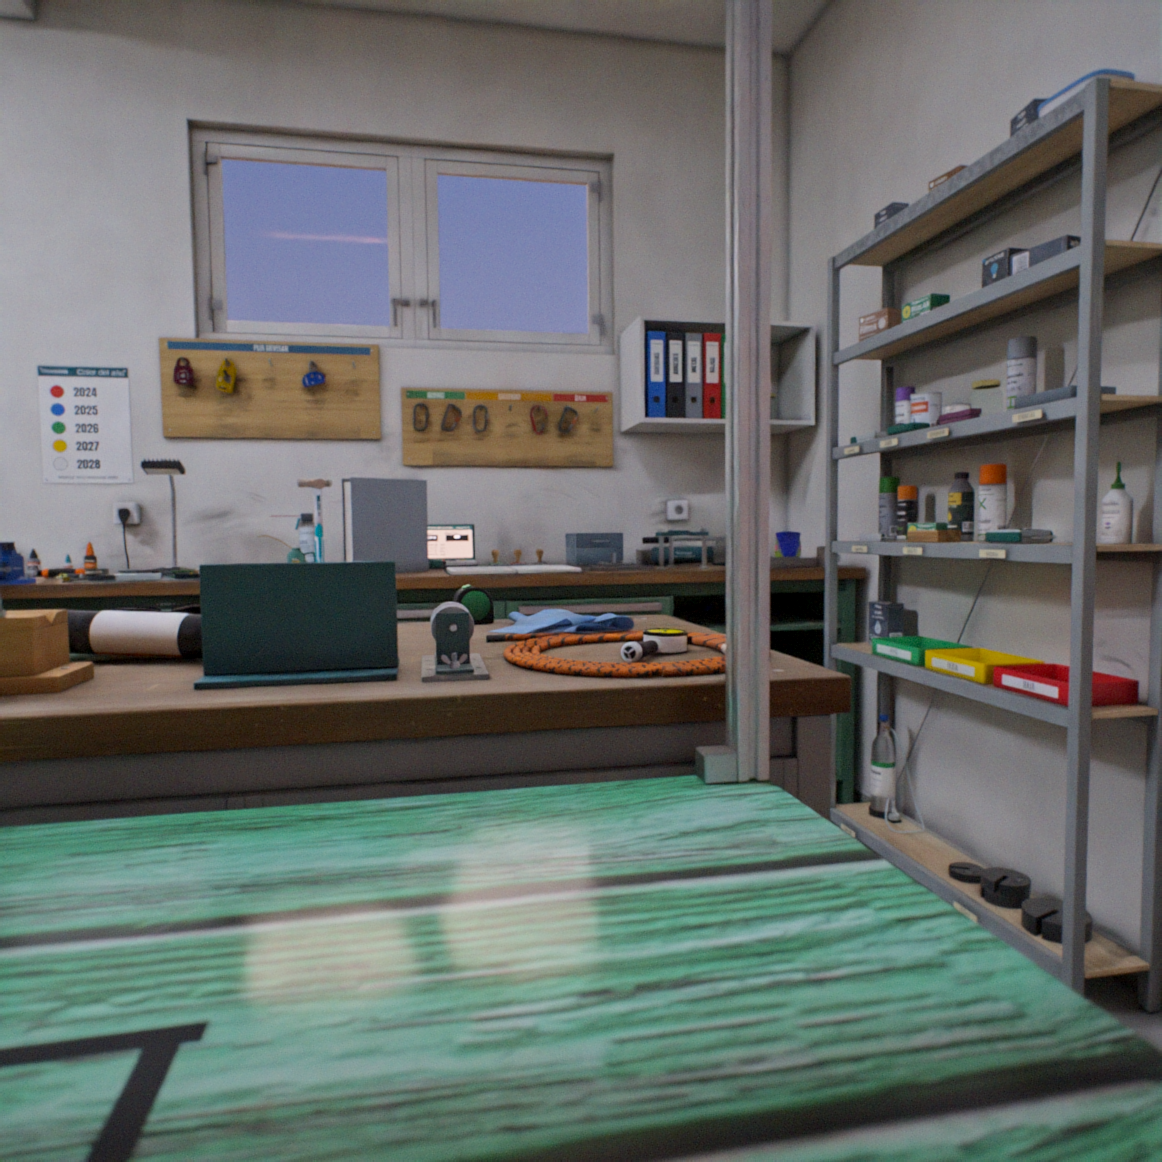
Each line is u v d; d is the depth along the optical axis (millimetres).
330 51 3022
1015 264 1841
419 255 3183
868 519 2846
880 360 2750
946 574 2428
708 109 3309
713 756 711
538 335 3292
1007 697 1848
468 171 3202
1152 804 1693
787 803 661
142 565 3001
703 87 3300
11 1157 292
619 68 3230
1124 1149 290
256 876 530
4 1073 338
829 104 3048
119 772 733
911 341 2386
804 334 3178
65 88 2862
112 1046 355
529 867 540
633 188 3269
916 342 2400
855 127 2873
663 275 3313
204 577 844
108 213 2911
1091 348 1592
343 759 770
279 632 861
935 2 2419
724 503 3420
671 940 442
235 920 470
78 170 2885
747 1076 331
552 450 3253
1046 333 2021
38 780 721
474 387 3194
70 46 2858
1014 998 384
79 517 2951
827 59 3055
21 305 2875
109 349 2938
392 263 3167
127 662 996
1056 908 1866
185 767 744
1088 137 1581
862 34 2815
